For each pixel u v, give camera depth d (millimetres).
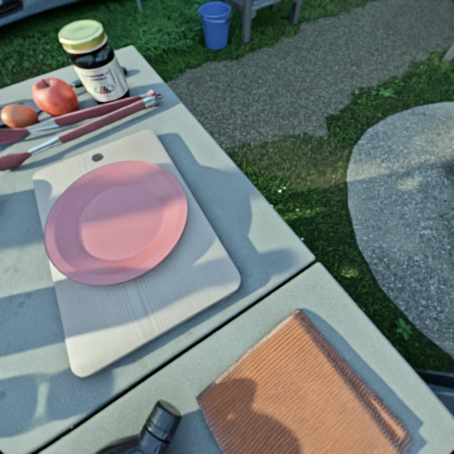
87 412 249
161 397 252
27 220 362
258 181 1443
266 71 1976
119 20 2336
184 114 465
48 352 276
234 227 345
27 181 398
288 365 252
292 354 255
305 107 1749
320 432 228
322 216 1317
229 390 241
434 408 241
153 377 261
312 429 229
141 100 452
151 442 200
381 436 223
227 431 223
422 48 2059
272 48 2133
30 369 269
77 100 464
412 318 1057
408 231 1254
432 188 1376
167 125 452
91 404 252
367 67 1955
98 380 261
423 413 239
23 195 384
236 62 2052
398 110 1701
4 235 351
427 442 228
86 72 404
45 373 266
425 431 232
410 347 1008
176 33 2182
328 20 2339
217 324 285
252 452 216
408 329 1036
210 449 231
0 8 2016
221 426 225
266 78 1931
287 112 1729
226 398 236
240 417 230
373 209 1323
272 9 2447
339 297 294
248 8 1976
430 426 234
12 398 256
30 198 381
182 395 252
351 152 1530
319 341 263
